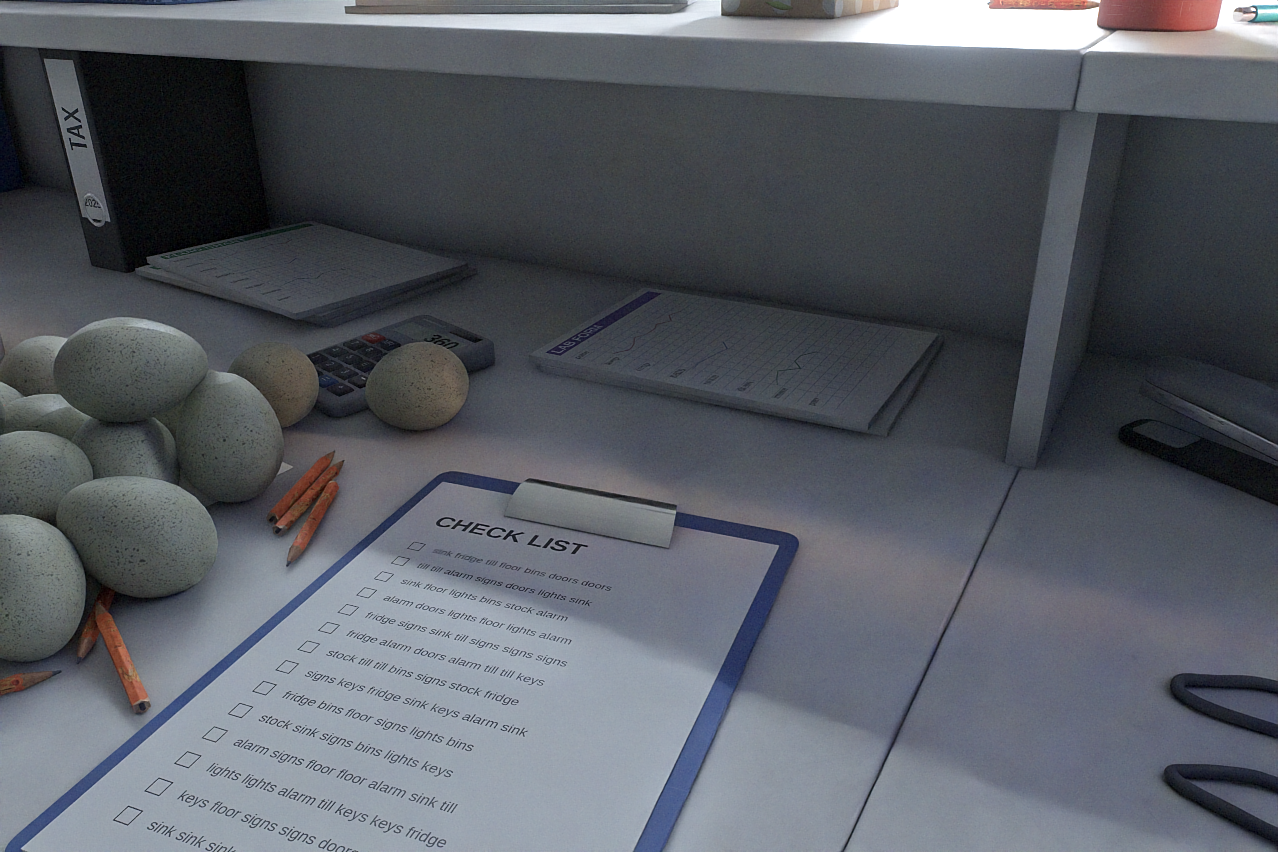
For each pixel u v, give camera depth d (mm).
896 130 826
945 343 837
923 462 648
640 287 979
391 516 588
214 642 489
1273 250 729
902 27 649
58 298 967
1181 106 500
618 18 749
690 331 834
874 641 484
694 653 471
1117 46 527
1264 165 712
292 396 673
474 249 1088
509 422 708
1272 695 447
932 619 499
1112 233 776
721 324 848
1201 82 492
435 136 1056
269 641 482
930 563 544
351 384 738
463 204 1072
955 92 548
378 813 386
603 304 935
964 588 528
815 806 393
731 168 908
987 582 528
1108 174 677
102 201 1013
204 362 581
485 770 406
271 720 433
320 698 445
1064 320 614
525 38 664
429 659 469
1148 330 790
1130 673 462
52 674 463
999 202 808
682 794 395
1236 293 751
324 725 430
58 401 611
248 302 928
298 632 488
